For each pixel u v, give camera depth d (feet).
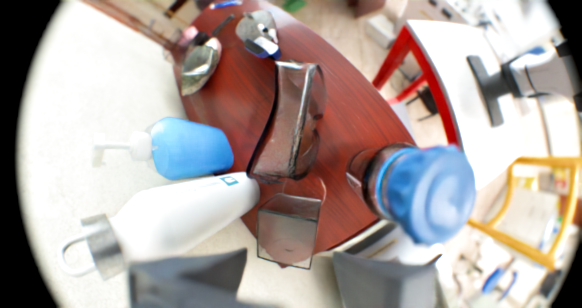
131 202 0.205
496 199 2.569
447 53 0.624
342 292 0.228
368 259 0.215
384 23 2.927
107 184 0.248
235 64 0.835
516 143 0.473
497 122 0.520
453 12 0.900
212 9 0.913
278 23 0.784
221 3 0.842
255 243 0.853
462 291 0.720
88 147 0.193
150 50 0.774
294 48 0.766
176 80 0.954
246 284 0.561
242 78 0.823
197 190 0.406
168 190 0.313
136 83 0.552
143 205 0.217
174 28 2.219
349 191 0.725
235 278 0.219
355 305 0.170
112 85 0.351
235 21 0.849
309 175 0.758
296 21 0.763
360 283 0.180
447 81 0.643
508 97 0.478
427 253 0.698
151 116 0.624
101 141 0.175
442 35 0.617
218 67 0.861
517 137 0.466
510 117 0.488
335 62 0.728
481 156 0.596
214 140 0.701
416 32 0.665
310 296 0.827
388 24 2.906
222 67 0.855
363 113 0.709
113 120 0.346
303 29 0.755
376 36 3.293
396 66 1.226
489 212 2.585
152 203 0.237
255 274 0.659
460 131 0.640
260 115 0.801
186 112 0.913
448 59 0.627
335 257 0.307
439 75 0.662
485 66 0.534
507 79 0.310
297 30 0.762
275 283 0.712
